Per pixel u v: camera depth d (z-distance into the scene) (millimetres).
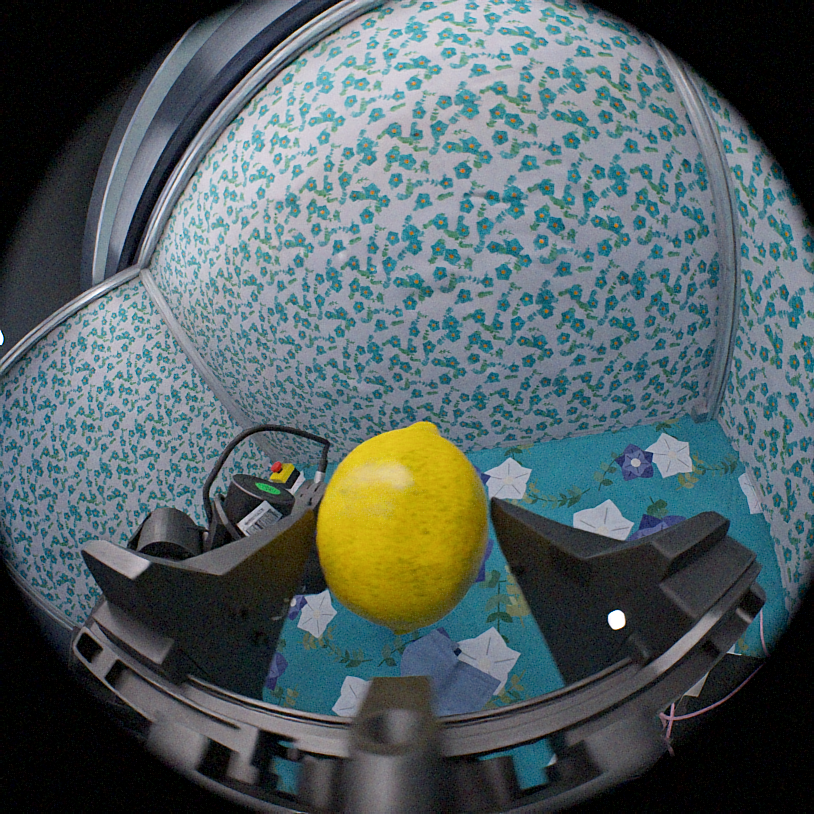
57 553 172
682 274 233
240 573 52
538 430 501
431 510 85
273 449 862
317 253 388
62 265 579
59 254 488
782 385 120
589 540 56
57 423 258
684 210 176
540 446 512
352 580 78
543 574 63
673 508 271
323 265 400
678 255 221
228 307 511
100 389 385
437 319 416
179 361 617
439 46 133
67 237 471
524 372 431
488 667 239
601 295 309
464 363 454
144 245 403
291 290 446
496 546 392
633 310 302
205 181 312
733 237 141
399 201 308
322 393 605
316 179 303
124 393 452
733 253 152
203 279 474
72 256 628
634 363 350
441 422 560
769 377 147
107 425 397
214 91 231
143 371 509
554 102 158
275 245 391
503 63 136
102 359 392
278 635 59
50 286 566
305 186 313
